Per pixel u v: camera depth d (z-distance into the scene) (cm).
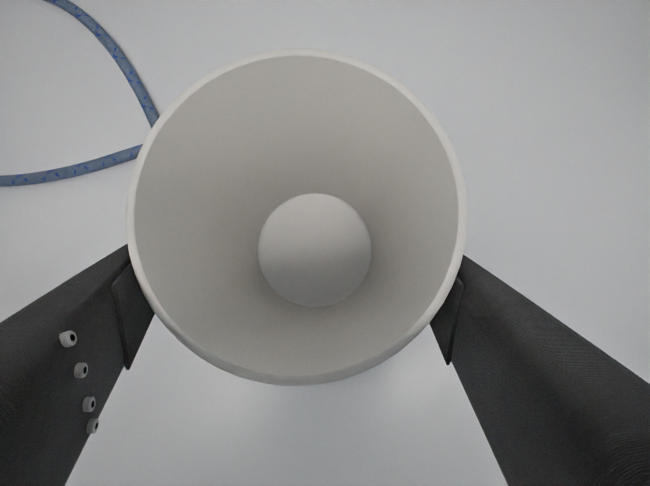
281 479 20.1
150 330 20.9
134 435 20.4
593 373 6.9
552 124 22.1
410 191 13.7
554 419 6.6
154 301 10.2
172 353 20.8
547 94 22.2
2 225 21.6
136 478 20.2
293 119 14.0
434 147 11.0
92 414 8.6
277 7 22.9
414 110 10.9
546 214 21.5
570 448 6.2
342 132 14.4
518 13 22.8
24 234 21.5
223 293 14.3
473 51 22.5
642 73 22.4
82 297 8.6
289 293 20.5
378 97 11.6
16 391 6.4
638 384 6.7
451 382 20.6
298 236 20.8
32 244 21.5
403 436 20.3
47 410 7.0
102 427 20.4
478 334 9.2
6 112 22.2
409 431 20.4
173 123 11.0
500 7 22.8
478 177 21.8
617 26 22.7
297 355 11.7
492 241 21.4
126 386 20.6
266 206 19.8
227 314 13.2
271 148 15.5
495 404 8.4
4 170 21.9
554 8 22.8
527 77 22.4
